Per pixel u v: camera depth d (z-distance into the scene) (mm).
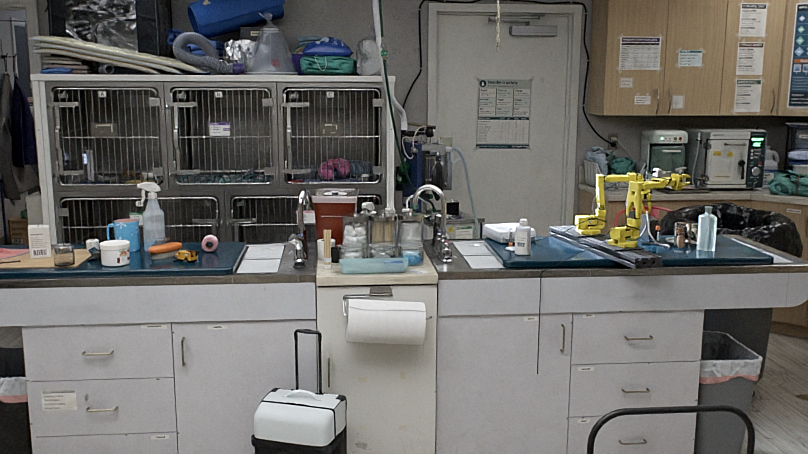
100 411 2925
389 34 5350
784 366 4585
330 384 2995
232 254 3136
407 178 4361
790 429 3749
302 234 3240
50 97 4444
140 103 5169
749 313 3904
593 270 3030
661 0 5157
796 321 5072
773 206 5070
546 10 5411
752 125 5713
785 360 4684
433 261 3145
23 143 8072
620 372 3134
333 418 2713
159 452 3009
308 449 2673
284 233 5419
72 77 4417
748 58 5282
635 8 5150
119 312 2886
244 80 4510
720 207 4306
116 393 2951
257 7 4906
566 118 5609
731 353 3474
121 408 2964
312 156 5343
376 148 5366
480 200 5696
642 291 3069
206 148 5266
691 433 3213
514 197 5716
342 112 5310
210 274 2905
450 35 5466
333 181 4668
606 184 5246
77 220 4927
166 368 2953
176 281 2883
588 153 5474
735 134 5193
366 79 4575
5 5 5076
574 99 5541
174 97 4729
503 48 5517
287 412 2703
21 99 7981
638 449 3203
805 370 4522
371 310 2822
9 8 5124
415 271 2979
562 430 3155
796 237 3883
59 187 4536
